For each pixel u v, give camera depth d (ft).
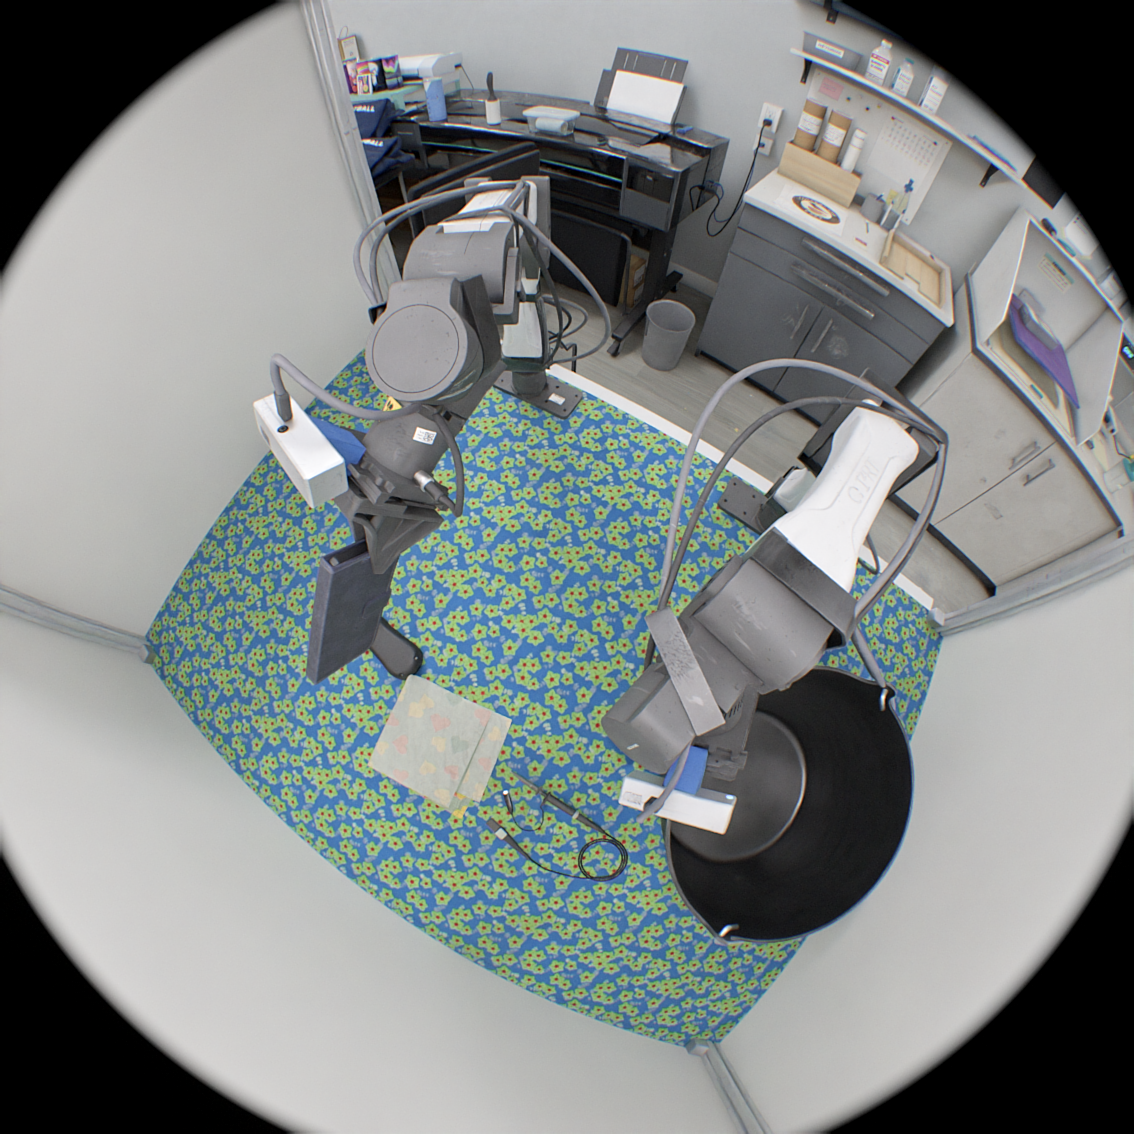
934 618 2.222
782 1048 1.143
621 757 2.106
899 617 2.316
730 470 2.604
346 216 2.004
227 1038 0.503
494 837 1.975
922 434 0.967
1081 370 2.445
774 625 0.774
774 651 0.779
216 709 2.115
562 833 1.986
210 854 1.263
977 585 5.136
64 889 0.486
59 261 0.712
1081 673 0.998
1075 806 0.715
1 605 1.002
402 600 2.338
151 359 1.491
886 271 3.214
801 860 1.667
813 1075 0.841
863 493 0.885
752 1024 1.465
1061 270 2.091
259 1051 0.534
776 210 3.447
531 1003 1.573
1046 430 2.735
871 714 1.571
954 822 1.364
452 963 1.636
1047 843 0.757
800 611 0.776
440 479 2.556
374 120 3.780
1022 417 2.913
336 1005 0.949
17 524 1.064
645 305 5.882
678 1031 1.568
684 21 2.534
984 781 1.327
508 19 3.222
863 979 1.150
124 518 1.768
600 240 4.785
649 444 2.637
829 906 1.282
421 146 4.360
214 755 1.975
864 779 1.624
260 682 2.178
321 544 2.431
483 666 2.239
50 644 1.293
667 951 1.765
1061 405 2.663
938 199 2.872
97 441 1.404
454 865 1.921
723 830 0.974
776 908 1.407
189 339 1.642
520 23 3.265
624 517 2.490
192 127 0.832
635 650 2.270
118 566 1.837
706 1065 1.325
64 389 1.085
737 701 1.097
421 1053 0.912
